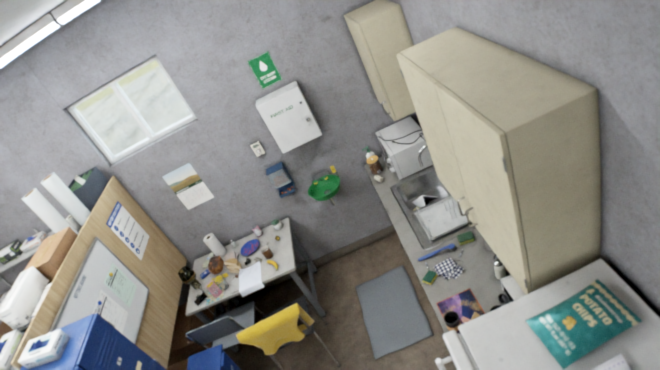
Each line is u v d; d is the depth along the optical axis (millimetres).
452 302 2138
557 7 1012
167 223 3590
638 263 1147
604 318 1101
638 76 835
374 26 2528
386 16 2506
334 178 3461
